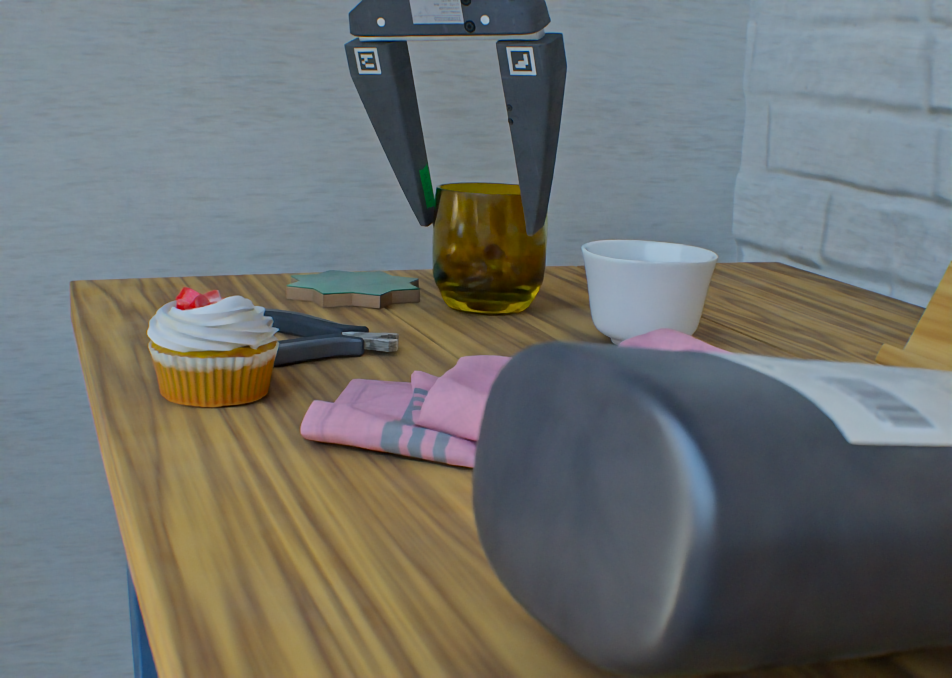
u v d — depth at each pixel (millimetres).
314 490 503
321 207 1064
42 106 963
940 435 314
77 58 964
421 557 440
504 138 1107
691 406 286
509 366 350
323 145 1052
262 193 1043
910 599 300
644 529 284
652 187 1171
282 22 1015
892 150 981
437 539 458
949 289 690
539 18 745
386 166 1075
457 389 555
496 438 352
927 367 655
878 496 291
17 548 1037
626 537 290
